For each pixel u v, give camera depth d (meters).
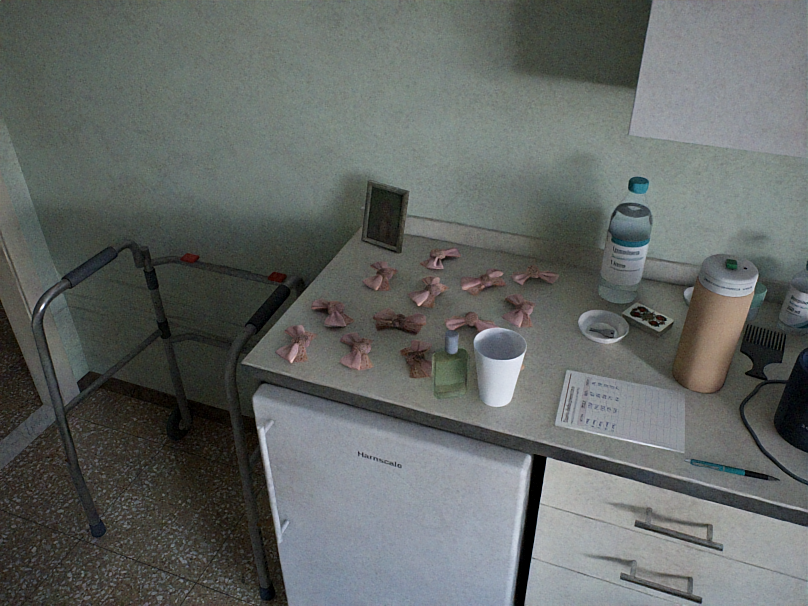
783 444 1.184
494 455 1.239
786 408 1.174
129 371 2.530
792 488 1.109
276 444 1.416
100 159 2.020
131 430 2.465
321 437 1.352
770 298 1.511
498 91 1.498
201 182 1.931
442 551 1.409
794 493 1.101
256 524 1.777
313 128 1.710
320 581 1.640
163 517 2.166
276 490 1.504
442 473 1.283
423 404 1.266
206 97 1.774
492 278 1.576
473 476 1.257
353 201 1.784
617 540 1.273
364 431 1.299
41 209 2.229
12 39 1.898
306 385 1.331
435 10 1.454
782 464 1.149
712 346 1.223
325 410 1.332
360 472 1.367
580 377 1.318
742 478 1.126
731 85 1.108
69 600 1.943
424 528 1.390
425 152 1.637
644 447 1.180
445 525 1.361
